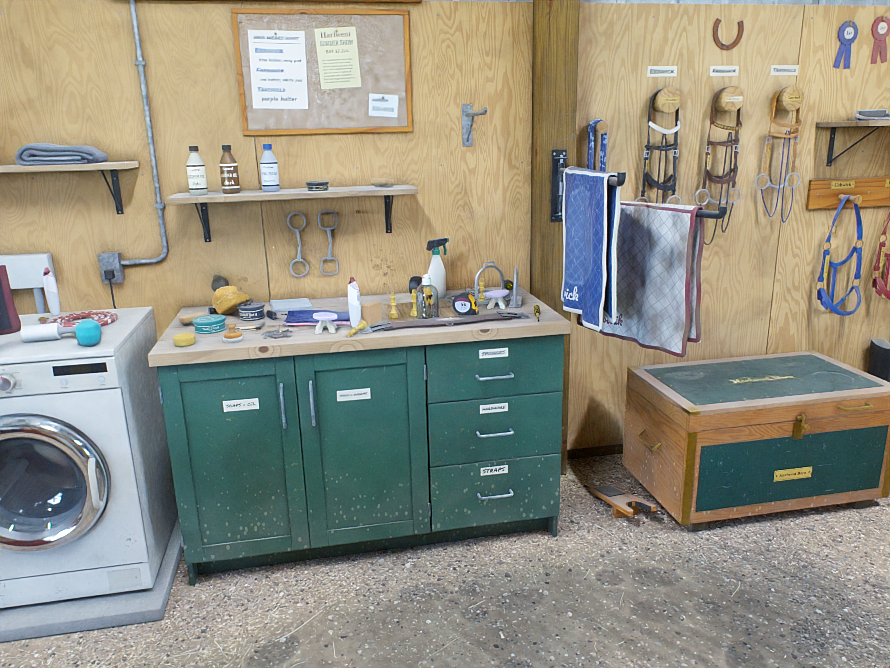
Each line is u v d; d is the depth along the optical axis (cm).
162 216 256.3
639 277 245.6
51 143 244.7
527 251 289.3
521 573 240.4
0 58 234.9
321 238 271.6
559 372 240.2
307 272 274.1
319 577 241.0
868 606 219.8
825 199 307.4
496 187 279.5
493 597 228.3
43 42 236.1
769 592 227.5
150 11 239.7
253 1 245.0
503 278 272.6
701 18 277.1
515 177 279.9
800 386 266.3
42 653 208.3
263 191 251.1
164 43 243.1
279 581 239.4
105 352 204.0
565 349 291.3
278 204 265.1
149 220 257.7
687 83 283.2
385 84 260.1
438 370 231.4
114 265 255.4
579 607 222.5
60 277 257.1
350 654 204.8
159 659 204.8
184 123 251.2
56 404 205.5
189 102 249.7
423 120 267.0
